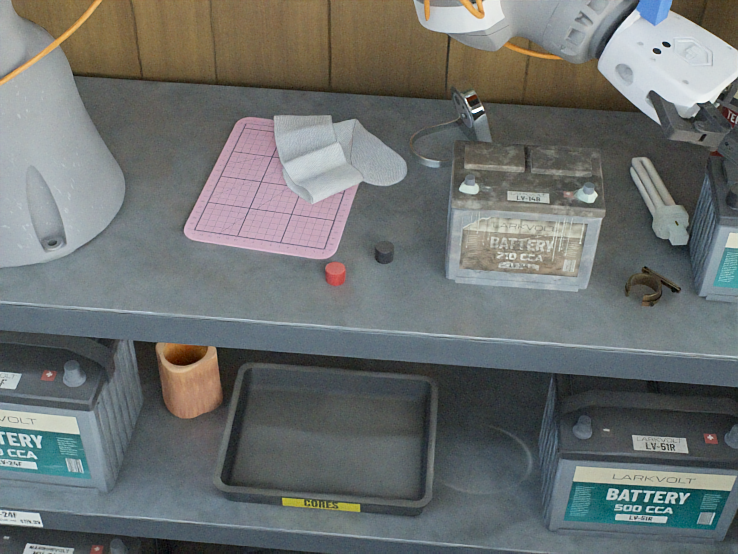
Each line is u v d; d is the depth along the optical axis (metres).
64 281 1.182
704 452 1.289
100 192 1.231
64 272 1.192
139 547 1.599
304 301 1.166
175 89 1.450
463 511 1.429
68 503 1.428
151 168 1.327
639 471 1.309
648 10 0.965
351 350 1.161
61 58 1.159
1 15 1.035
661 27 0.981
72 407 1.313
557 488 1.344
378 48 1.414
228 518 1.415
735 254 1.133
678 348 1.126
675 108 0.950
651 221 1.271
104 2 1.404
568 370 1.153
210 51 1.440
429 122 1.406
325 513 1.424
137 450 1.492
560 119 1.416
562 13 0.980
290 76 1.455
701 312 1.164
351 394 1.563
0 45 1.051
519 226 1.131
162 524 1.419
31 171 1.156
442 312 1.158
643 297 1.161
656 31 0.975
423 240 1.240
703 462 1.286
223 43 1.430
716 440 1.302
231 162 1.333
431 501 1.440
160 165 1.331
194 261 1.208
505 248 1.153
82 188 1.205
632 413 1.330
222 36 1.423
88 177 1.212
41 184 1.171
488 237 1.145
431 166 1.337
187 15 1.406
